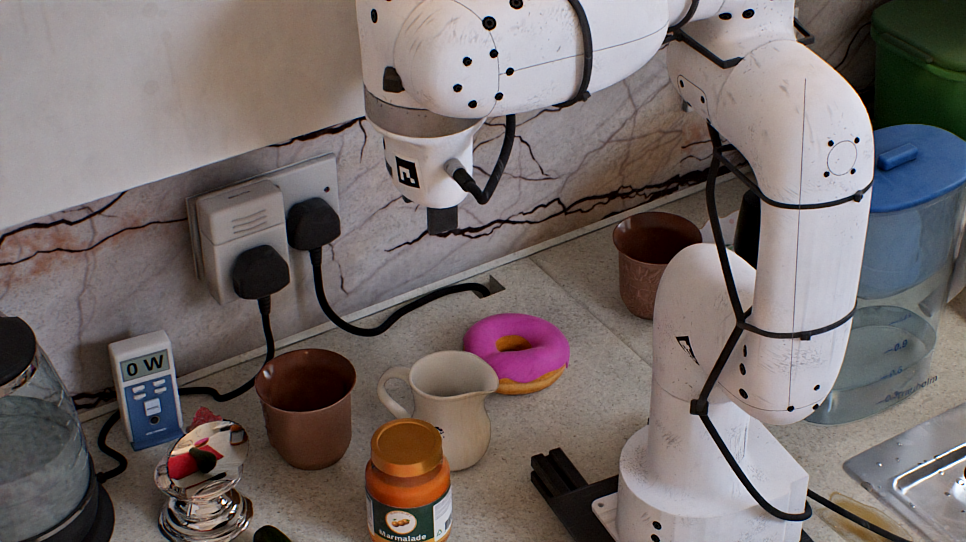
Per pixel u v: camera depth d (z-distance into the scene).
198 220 1.536
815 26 1.906
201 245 1.554
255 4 1.090
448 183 1.077
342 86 1.163
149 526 1.499
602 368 1.683
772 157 1.093
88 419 1.606
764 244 1.128
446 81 0.977
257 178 1.553
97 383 1.596
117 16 1.039
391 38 0.998
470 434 1.538
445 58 0.972
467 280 1.792
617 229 1.727
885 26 1.865
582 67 1.013
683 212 1.899
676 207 1.907
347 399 1.531
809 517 1.415
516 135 1.734
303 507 1.521
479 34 0.973
